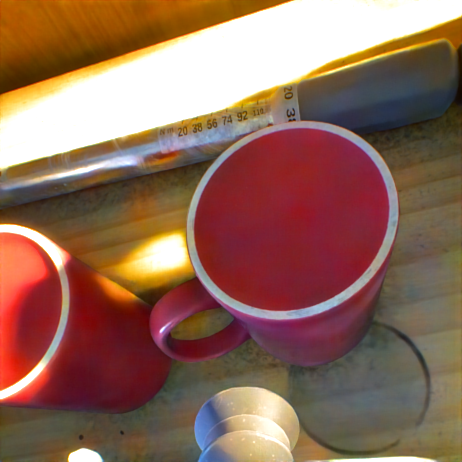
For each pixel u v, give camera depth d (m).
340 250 0.135
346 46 0.253
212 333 0.244
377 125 0.223
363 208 0.135
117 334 0.185
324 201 0.139
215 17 0.284
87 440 0.251
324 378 0.225
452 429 0.207
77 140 0.288
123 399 0.218
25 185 0.262
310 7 0.263
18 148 0.299
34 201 0.288
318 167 0.141
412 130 0.236
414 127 0.236
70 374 0.165
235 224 0.145
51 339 0.152
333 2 0.260
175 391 0.243
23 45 0.289
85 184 0.261
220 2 0.275
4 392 0.153
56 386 0.164
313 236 0.138
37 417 0.261
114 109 0.285
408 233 0.227
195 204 0.147
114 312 0.183
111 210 0.273
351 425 0.218
